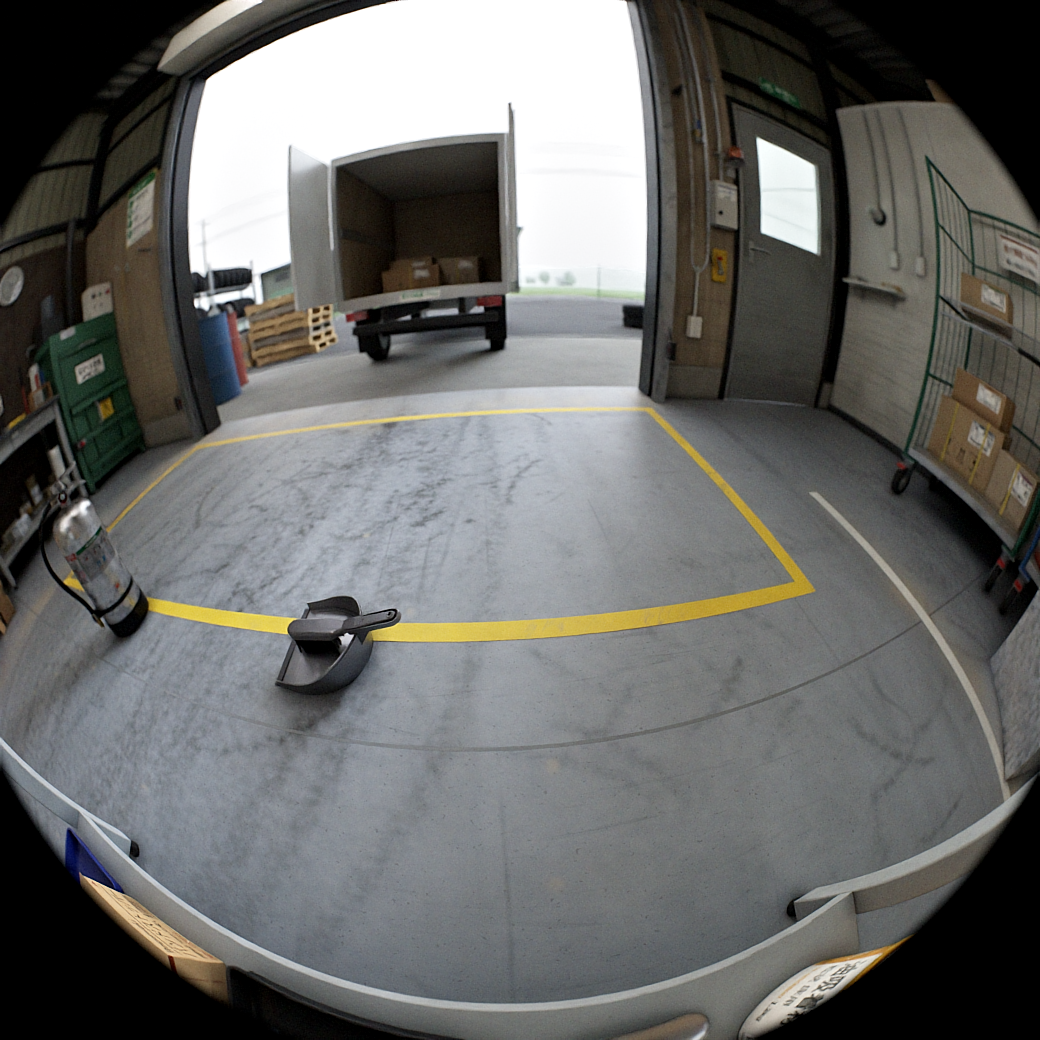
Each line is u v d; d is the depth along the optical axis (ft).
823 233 4.669
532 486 4.021
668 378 6.587
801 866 0.773
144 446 6.216
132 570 2.646
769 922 0.547
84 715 1.009
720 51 2.564
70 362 3.093
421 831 1.273
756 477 4.114
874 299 4.555
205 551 3.051
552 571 2.912
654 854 1.117
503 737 1.770
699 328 5.922
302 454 5.011
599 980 0.514
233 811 1.087
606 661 2.182
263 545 3.180
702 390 6.729
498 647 2.309
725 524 3.333
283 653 2.149
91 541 1.556
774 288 5.536
